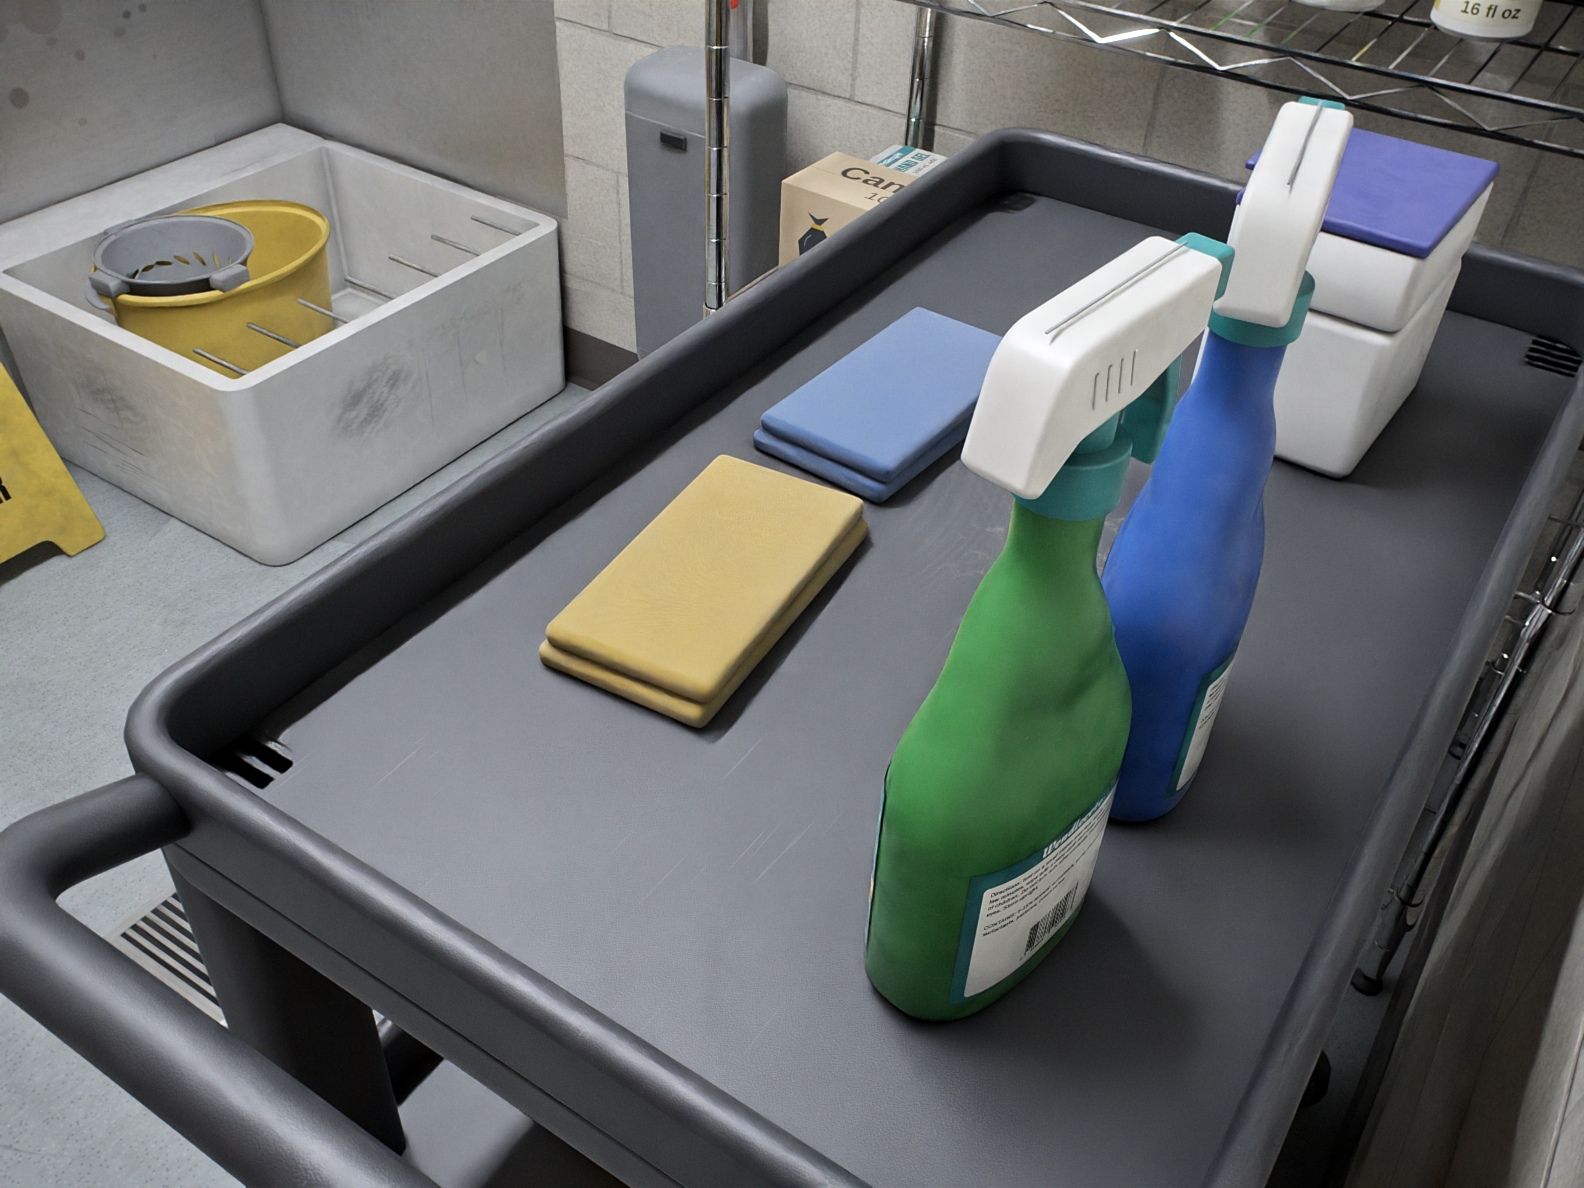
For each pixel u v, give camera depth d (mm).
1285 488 780
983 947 480
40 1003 438
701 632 633
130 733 545
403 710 622
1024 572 417
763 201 1860
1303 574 721
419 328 2065
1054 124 1715
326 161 2460
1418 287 710
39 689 1824
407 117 2343
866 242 922
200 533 2086
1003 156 1053
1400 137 1508
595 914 541
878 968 504
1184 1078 497
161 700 560
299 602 609
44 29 2115
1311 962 484
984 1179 465
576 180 2206
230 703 594
